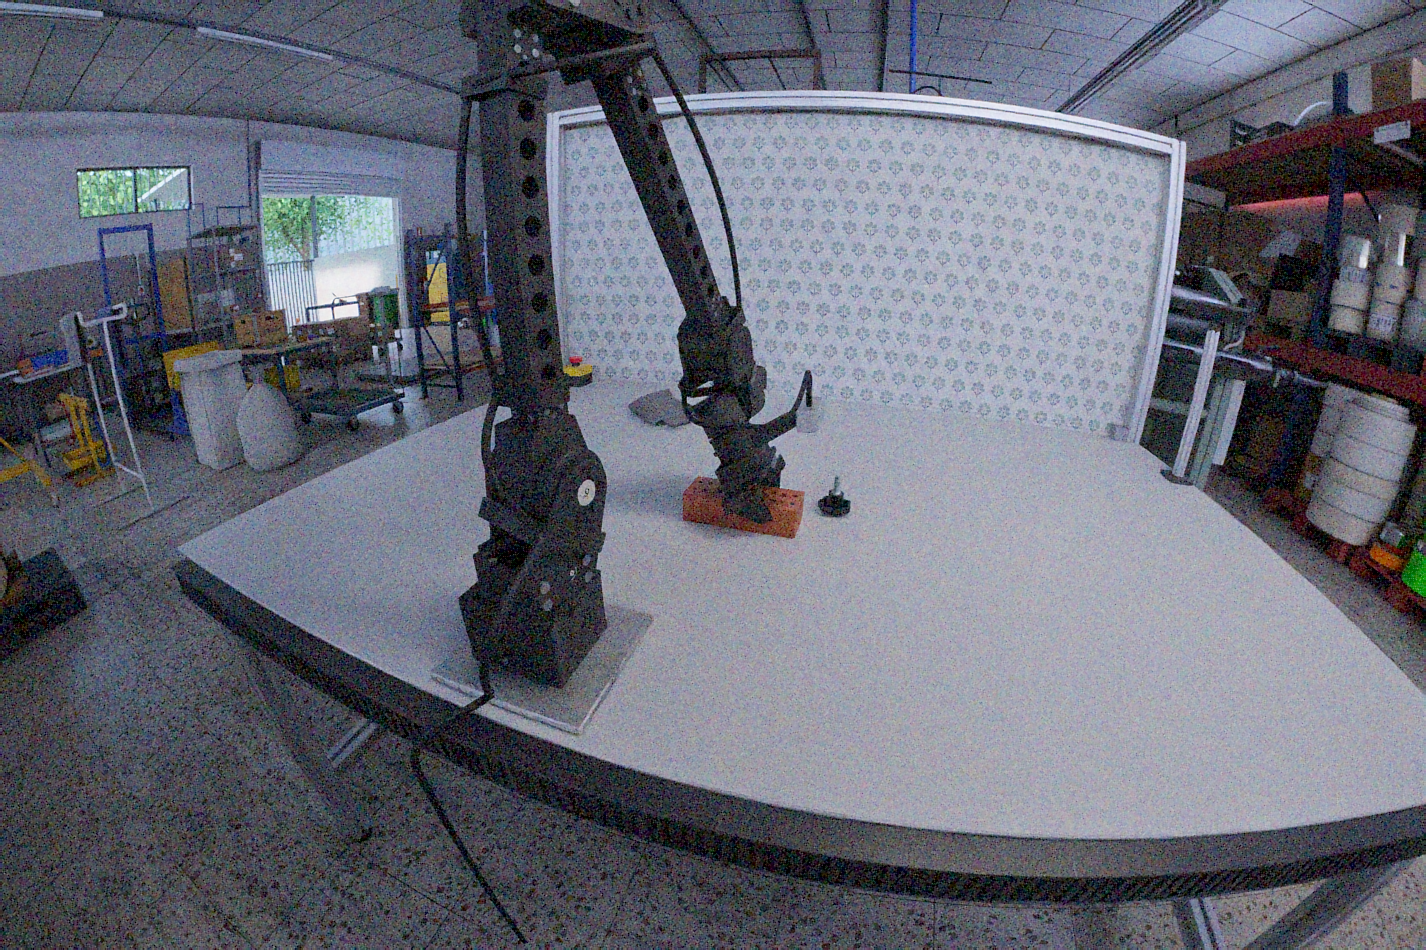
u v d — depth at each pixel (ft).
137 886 1.617
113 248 12.660
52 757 2.050
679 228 1.555
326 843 2.515
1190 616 1.560
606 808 1.045
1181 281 5.387
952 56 16.412
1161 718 1.135
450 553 1.929
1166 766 0.981
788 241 4.086
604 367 4.934
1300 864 0.626
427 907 2.310
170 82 10.805
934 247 3.792
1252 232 10.215
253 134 17.812
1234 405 5.451
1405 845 0.517
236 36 8.362
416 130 26.115
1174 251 3.100
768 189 3.968
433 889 2.434
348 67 15.243
